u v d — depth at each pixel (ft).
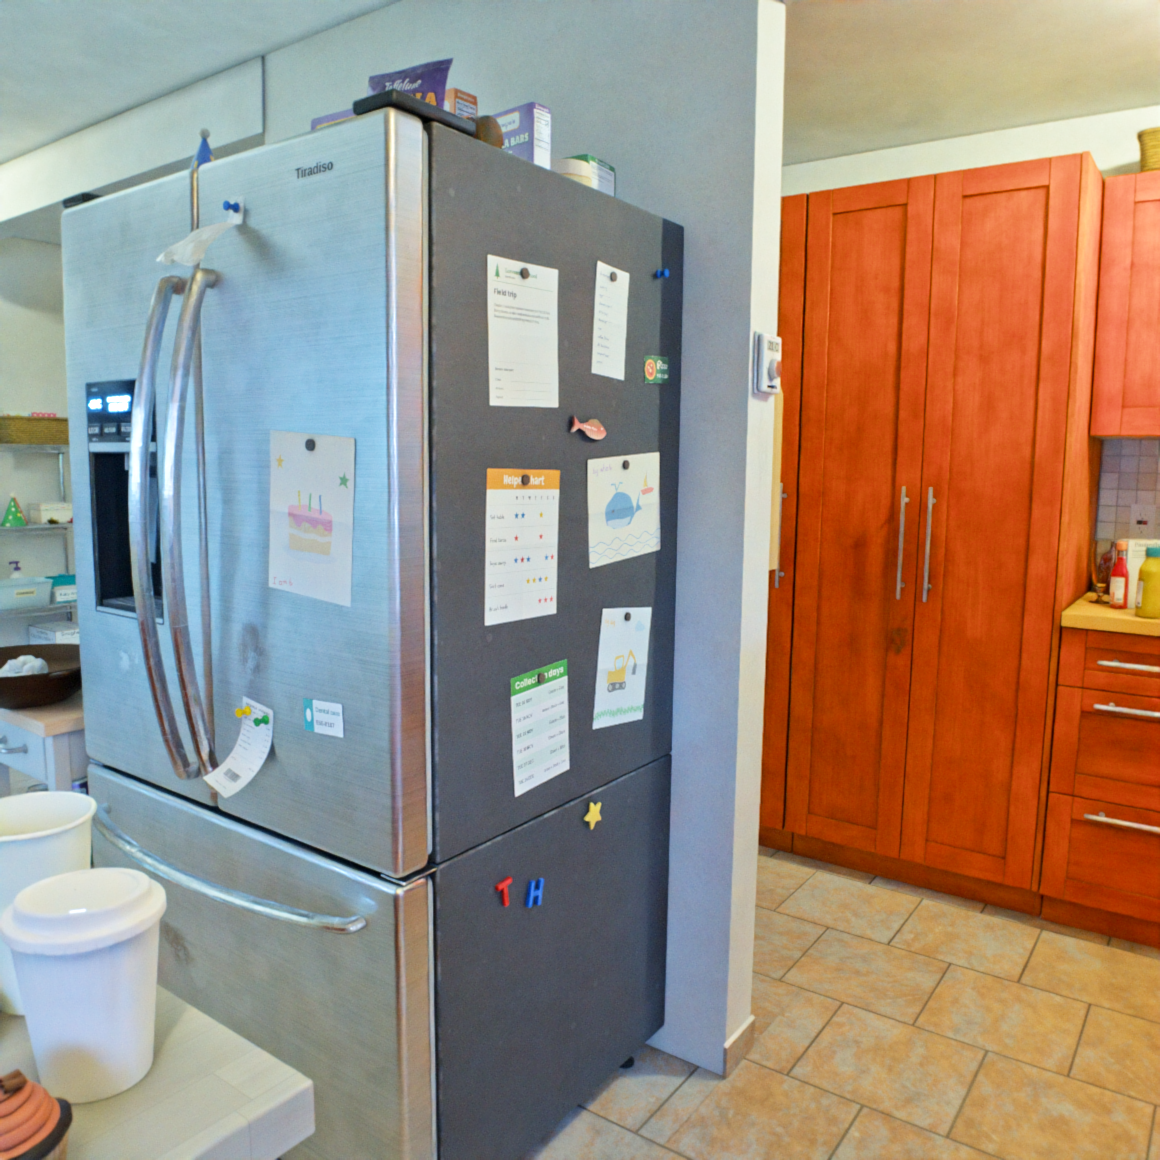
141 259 5.169
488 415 4.634
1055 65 8.294
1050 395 8.143
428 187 4.223
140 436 4.843
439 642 4.479
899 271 8.821
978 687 8.748
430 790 4.546
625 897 6.087
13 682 6.129
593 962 5.833
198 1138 1.707
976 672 8.747
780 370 6.030
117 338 5.384
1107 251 8.533
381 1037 4.560
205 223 4.792
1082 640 8.142
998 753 8.694
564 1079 5.671
